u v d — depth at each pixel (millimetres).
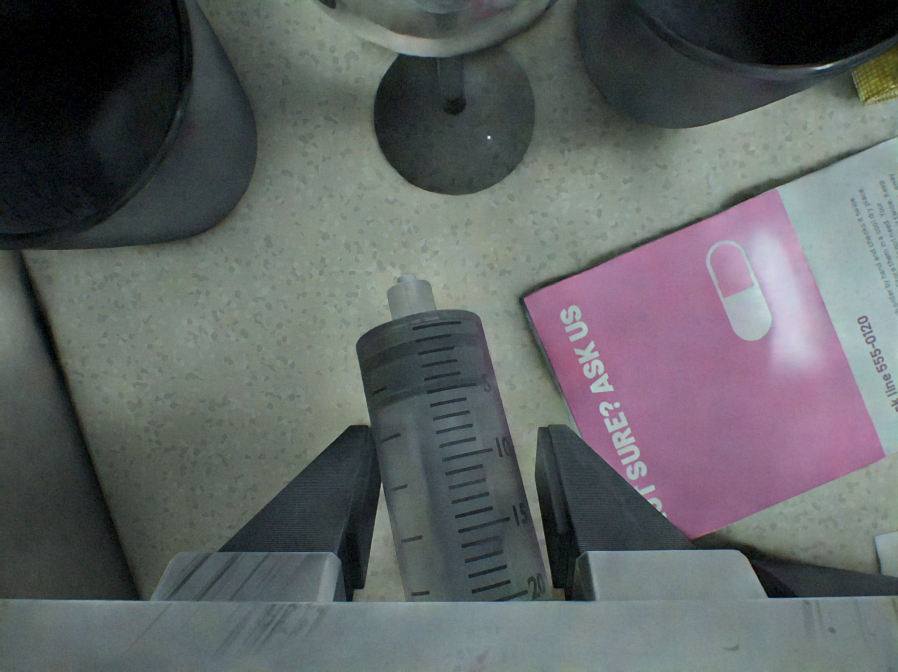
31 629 61
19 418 206
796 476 206
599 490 99
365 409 225
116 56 204
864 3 158
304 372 225
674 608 63
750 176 219
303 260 223
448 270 222
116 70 209
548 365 215
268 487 226
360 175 222
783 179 219
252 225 223
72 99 204
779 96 153
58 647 59
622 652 59
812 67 134
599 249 221
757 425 206
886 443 205
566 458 107
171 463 227
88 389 227
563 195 221
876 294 204
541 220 221
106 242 158
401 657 58
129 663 58
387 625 62
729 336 205
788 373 205
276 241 223
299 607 63
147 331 225
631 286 205
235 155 182
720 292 205
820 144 218
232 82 172
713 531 223
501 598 98
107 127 215
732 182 219
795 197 203
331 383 225
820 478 206
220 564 82
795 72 134
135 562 228
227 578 80
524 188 221
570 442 112
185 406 226
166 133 138
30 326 226
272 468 226
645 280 205
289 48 221
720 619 62
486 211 222
